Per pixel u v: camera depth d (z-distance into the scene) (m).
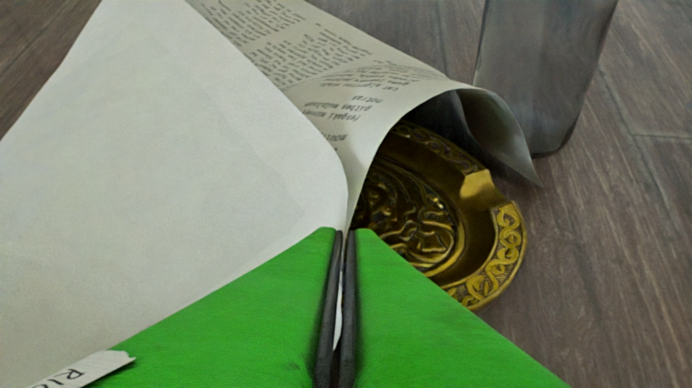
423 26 0.252
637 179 0.176
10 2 0.293
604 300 0.143
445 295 0.064
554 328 0.137
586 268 0.150
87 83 0.142
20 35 0.262
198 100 0.129
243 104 0.126
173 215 0.115
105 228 0.114
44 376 0.093
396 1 0.272
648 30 0.250
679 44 0.241
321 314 0.059
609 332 0.136
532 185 0.175
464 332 0.052
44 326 0.100
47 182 0.121
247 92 0.127
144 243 0.112
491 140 0.174
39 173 0.123
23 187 0.121
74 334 0.100
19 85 0.227
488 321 0.139
